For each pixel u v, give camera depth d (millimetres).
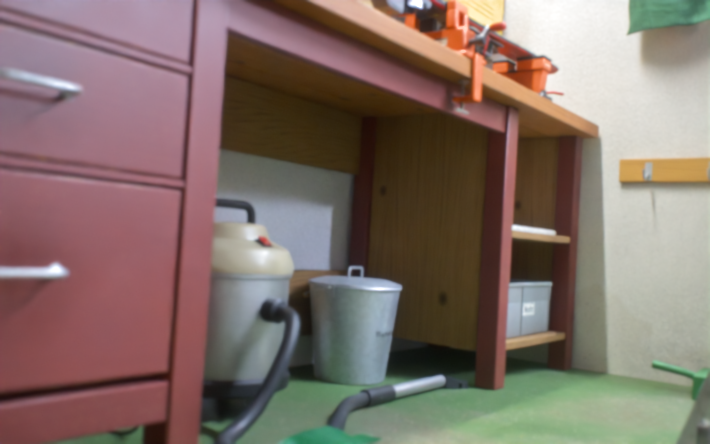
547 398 1966
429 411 1717
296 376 2045
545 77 2235
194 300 1139
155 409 1092
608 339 2469
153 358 1085
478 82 1755
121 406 1044
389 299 1990
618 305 2455
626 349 2429
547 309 2447
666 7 2287
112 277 1024
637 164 2423
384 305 1979
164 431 1112
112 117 1016
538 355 2620
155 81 1072
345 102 2152
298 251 2196
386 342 2012
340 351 1963
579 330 2533
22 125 912
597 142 2534
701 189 2314
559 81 2635
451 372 2275
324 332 1985
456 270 2141
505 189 2039
